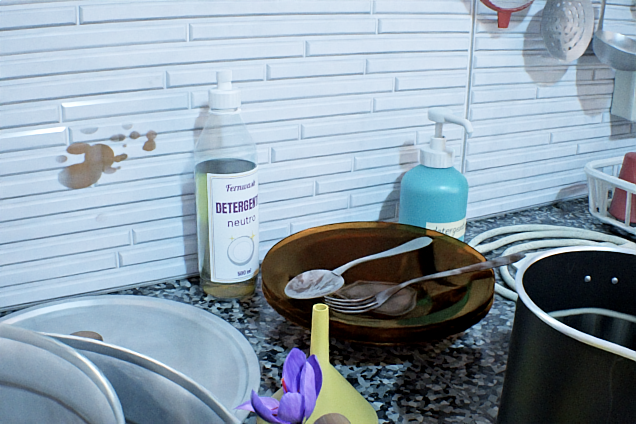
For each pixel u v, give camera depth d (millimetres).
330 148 750
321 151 746
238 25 657
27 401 298
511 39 829
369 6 718
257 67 681
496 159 878
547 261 440
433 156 731
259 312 652
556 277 450
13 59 567
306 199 760
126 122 634
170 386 323
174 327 603
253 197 646
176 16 624
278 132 714
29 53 572
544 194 947
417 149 813
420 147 815
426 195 727
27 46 568
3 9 549
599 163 904
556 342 353
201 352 564
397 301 631
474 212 887
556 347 353
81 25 587
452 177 734
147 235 679
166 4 615
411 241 683
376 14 730
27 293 634
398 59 759
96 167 630
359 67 736
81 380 269
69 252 644
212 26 644
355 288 655
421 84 783
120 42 608
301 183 750
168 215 683
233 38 661
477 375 550
